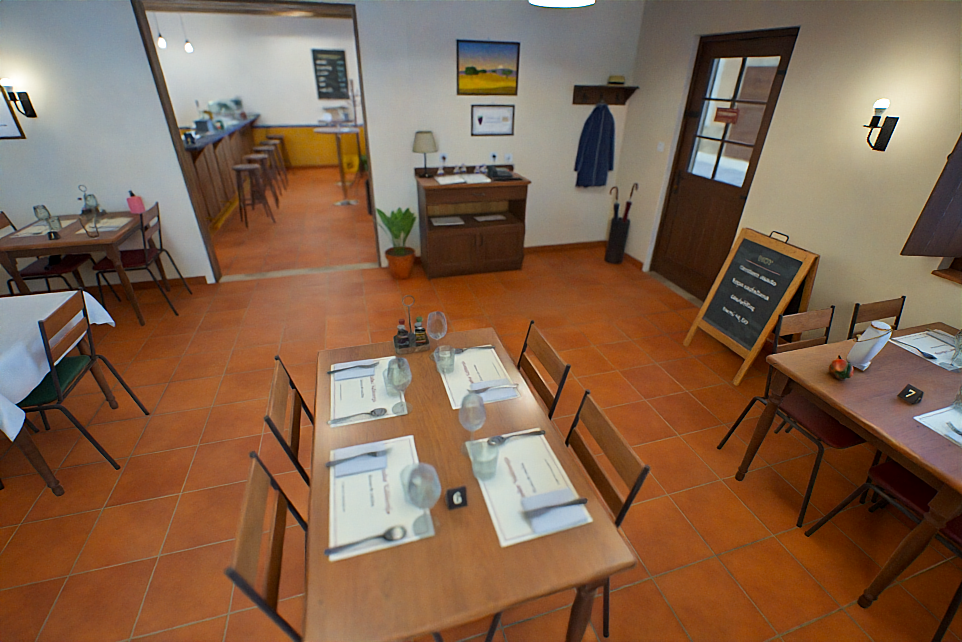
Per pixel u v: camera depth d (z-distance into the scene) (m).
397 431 1.431
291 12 7.259
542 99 4.217
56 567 1.731
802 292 2.694
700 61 3.624
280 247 5.018
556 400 1.657
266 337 3.308
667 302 3.975
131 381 2.801
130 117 3.355
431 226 4.131
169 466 2.204
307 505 2.027
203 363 2.995
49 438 2.346
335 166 9.267
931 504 1.387
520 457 1.343
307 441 2.382
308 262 4.636
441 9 3.616
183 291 3.969
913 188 2.274
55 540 1.832
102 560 1.764
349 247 5.060
